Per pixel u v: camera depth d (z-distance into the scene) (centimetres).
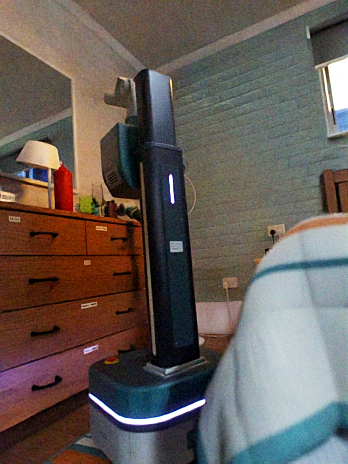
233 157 250.5
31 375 107.0
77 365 124.8
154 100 98.5
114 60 251.3
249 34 249.0
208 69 267.1
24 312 107.8
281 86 235.7
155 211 91.5
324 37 221.9
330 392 29.3
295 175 226.4
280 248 34.7
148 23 234.4
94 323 135.8
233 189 248.6
